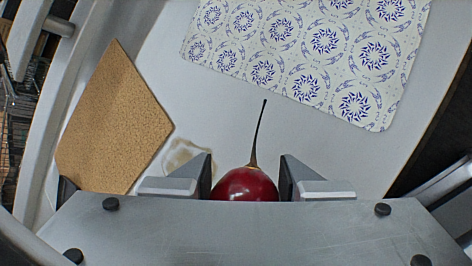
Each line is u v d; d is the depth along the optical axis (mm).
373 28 257
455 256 59
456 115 835
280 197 143
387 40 249
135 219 79
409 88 237
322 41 287
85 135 528
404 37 239
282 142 304
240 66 341
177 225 78
